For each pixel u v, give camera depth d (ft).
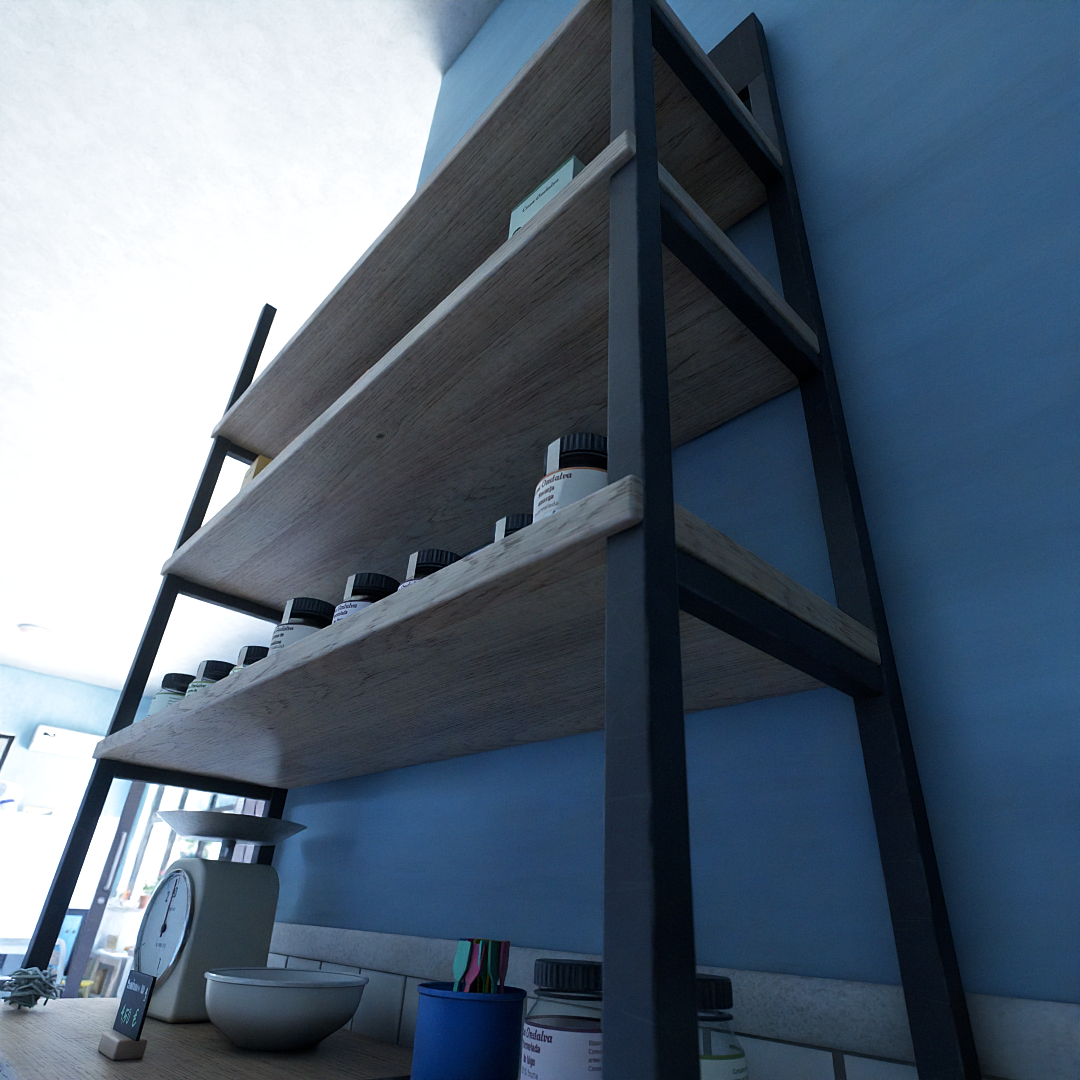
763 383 2.116
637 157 1.508
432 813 2.711
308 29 7.220
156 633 3.461
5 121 8.267
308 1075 1.815
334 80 7.650
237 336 11.196
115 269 10.134
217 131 8.231
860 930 1.462
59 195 9.106
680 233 1.599
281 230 9.390
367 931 2.727
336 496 2.836
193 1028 2.373
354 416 2.369
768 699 1.824
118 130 8.287
